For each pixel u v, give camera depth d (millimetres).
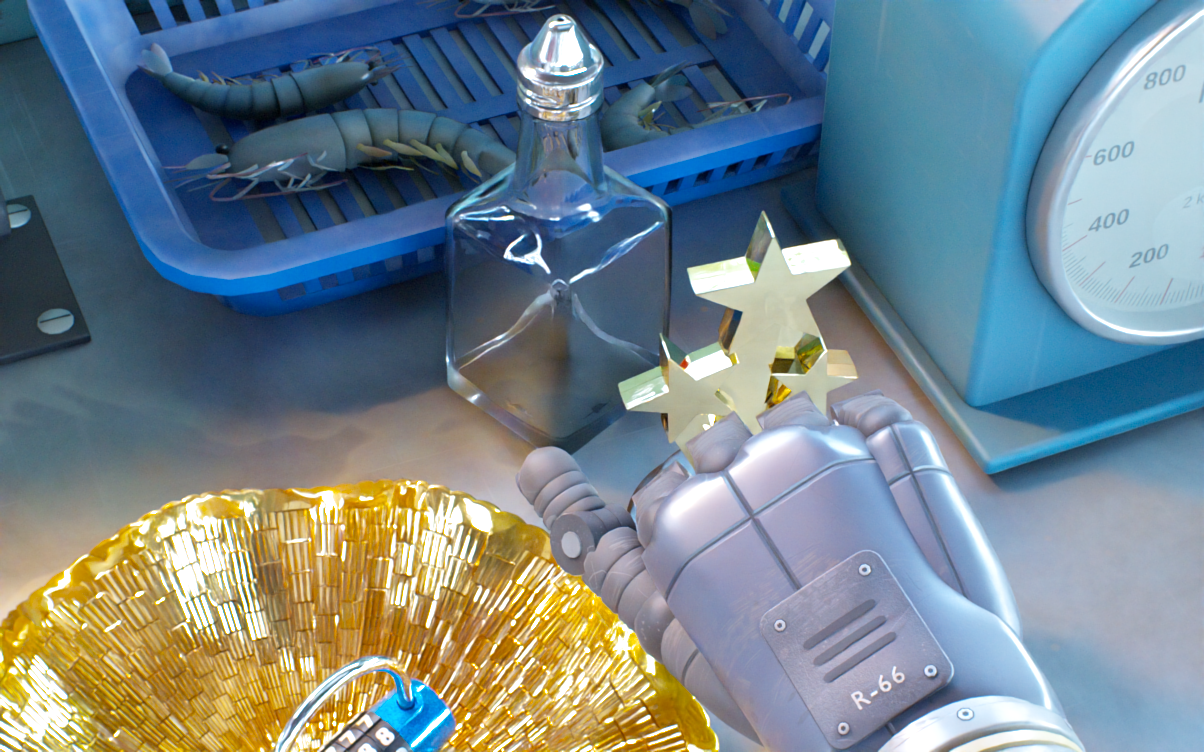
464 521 746
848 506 594
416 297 900
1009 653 578
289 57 996
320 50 1000
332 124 934
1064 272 797
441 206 860
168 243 842
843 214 899
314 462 838
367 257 849
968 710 555
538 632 739
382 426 851
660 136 941
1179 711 769
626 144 941
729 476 607
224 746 731
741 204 942
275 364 872
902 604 580
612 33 1020
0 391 859
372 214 933
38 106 976
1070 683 776
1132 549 818
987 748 547
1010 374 844
